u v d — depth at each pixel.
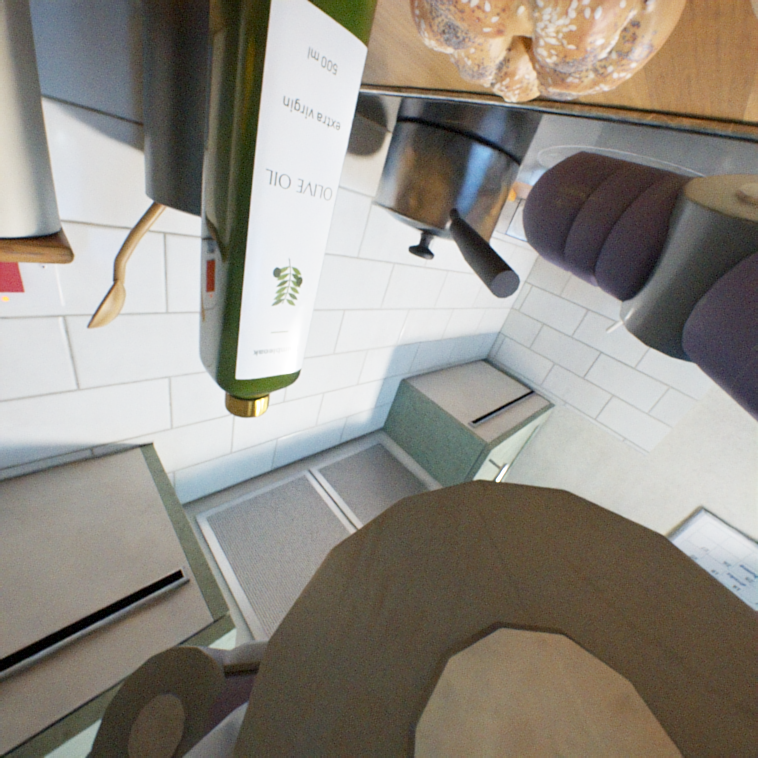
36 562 0.335
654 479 0.982
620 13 0.082
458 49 0.113
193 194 0.254
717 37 0.105
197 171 0.247
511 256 0.966
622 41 0.090
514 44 0.117
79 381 0.390
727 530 0.876
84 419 0.417
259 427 0.647
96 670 0.284
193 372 0.487
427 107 0.278
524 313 1.155
